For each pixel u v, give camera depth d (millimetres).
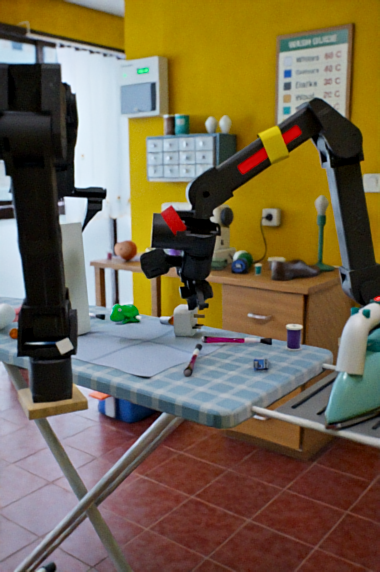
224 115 3057
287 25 2767
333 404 776
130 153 3499
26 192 729
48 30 4225
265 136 990
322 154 1047
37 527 2040
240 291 2502
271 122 2899
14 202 735
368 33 2546
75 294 1177
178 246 1019
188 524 2049
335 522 2052
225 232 2856
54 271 783
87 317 1211
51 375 810
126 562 1295
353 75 2615
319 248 2673
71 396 828
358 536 1973
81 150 4478
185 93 3186
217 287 3263
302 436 2451
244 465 2455
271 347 1117
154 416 2954
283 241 2964
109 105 4629
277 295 2394
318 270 2567
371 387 813
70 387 835
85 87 4381
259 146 992
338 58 2630
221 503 2176
